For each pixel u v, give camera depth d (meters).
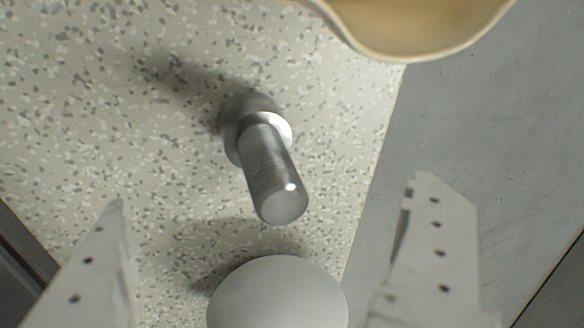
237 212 0.238
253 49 0.190
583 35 1.348
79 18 0.166
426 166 1.486
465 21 0.107
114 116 0.191
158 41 0.178
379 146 0.238
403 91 1.293
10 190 0.197
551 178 1.692
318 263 0.278
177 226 0.233
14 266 0.167
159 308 0.264
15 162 0.191
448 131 1.424
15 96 0.175
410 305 0.064
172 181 0.216
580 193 1.793
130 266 0.100
